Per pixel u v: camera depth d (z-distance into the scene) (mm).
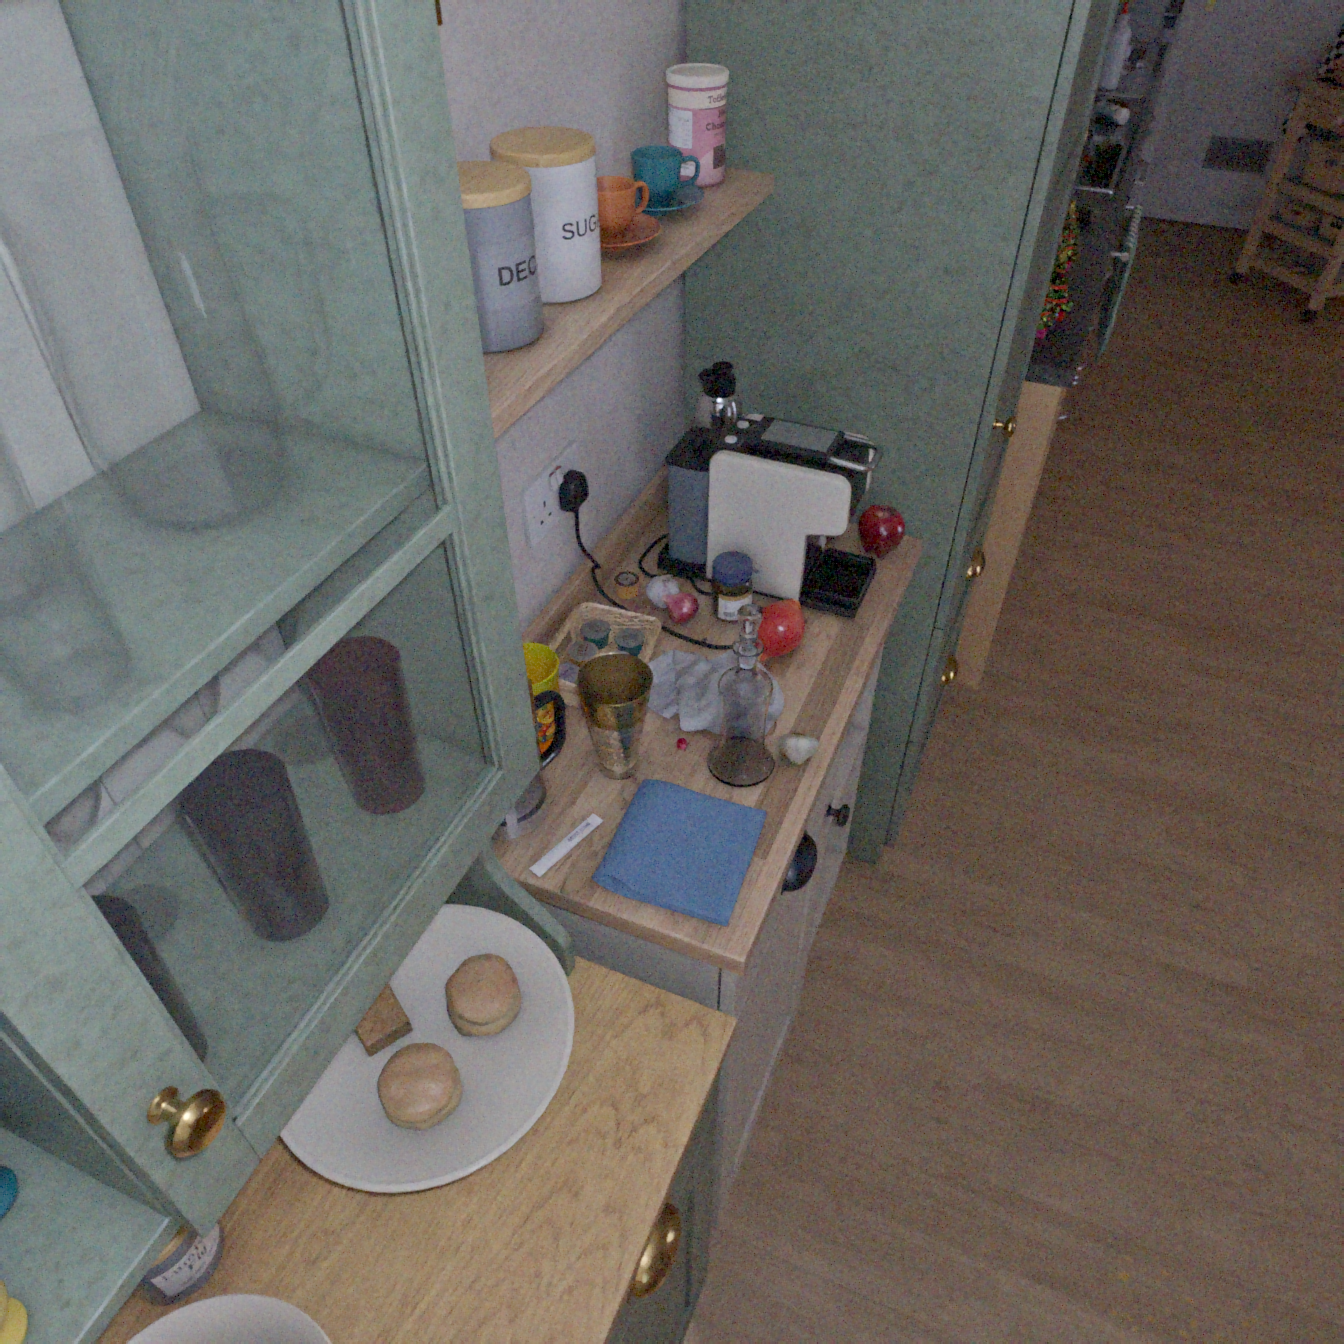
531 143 944
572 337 954
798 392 1590
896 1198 1726
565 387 1313
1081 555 3123
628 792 1222
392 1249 884
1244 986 2026
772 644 1369
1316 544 3168
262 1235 892
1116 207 2793
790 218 1424
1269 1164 1769
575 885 1121
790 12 1264
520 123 1061
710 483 1407
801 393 1589
